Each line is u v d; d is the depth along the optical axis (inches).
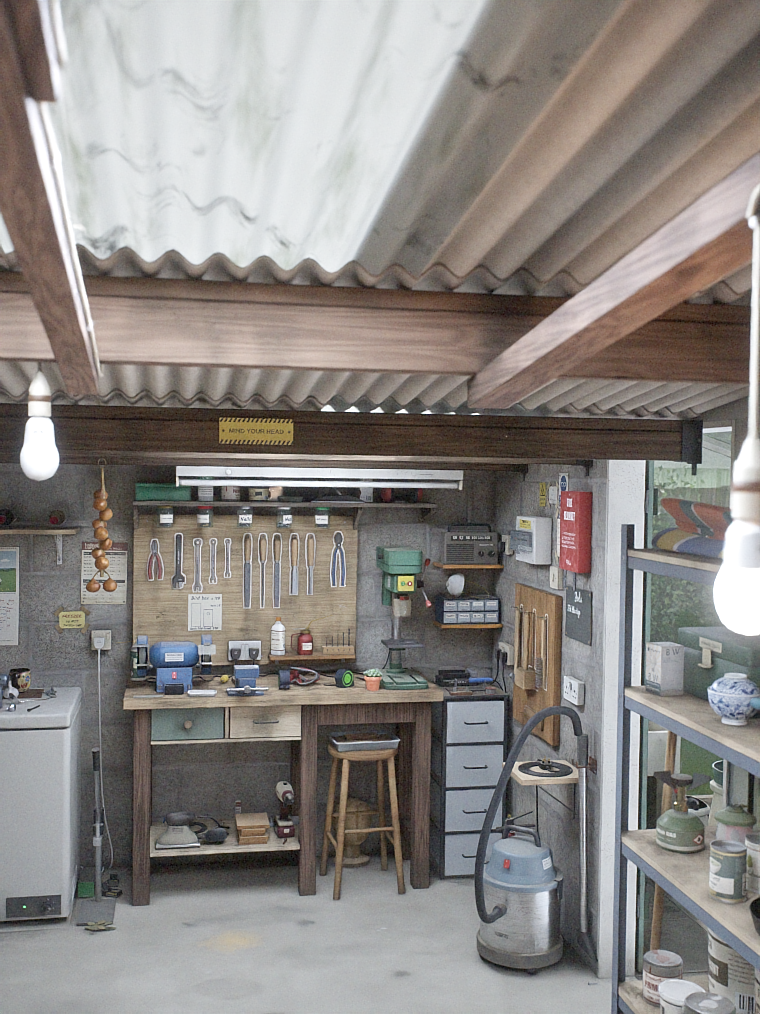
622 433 123.57
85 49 43.00
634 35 42.27
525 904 154.00
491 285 73.21
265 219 61.96
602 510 153.86
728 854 87.42
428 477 183.89
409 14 40.74
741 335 76.96
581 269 71.49
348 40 41.52
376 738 188.84
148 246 64.78
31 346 67.86
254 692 175.42
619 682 104.47
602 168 54.10
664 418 130.60
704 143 51.02
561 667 169.53
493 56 42.63
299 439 116.59
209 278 72.70
